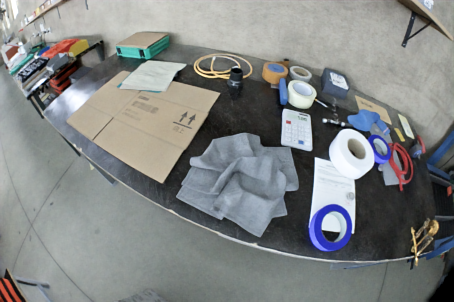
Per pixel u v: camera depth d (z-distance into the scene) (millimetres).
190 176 417
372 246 241
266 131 522
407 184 334
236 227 334
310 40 681
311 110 592
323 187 387
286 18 661
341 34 585
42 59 1015
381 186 358
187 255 861
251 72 744
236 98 627
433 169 483
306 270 738
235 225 337
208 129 527
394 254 191
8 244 438
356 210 326
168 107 581
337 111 592
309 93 611
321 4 542
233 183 389
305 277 703
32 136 1419
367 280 522
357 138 430
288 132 501
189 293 679
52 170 1164
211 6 758
